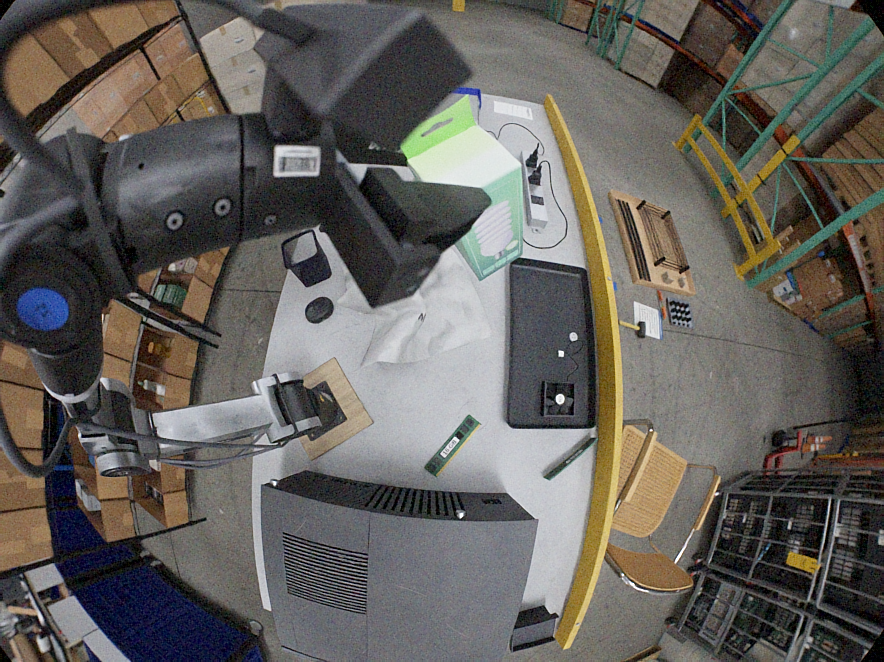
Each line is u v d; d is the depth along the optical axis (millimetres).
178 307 1207
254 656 559
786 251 1148
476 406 527
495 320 578
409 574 290
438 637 249
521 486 482
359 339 561
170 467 931
